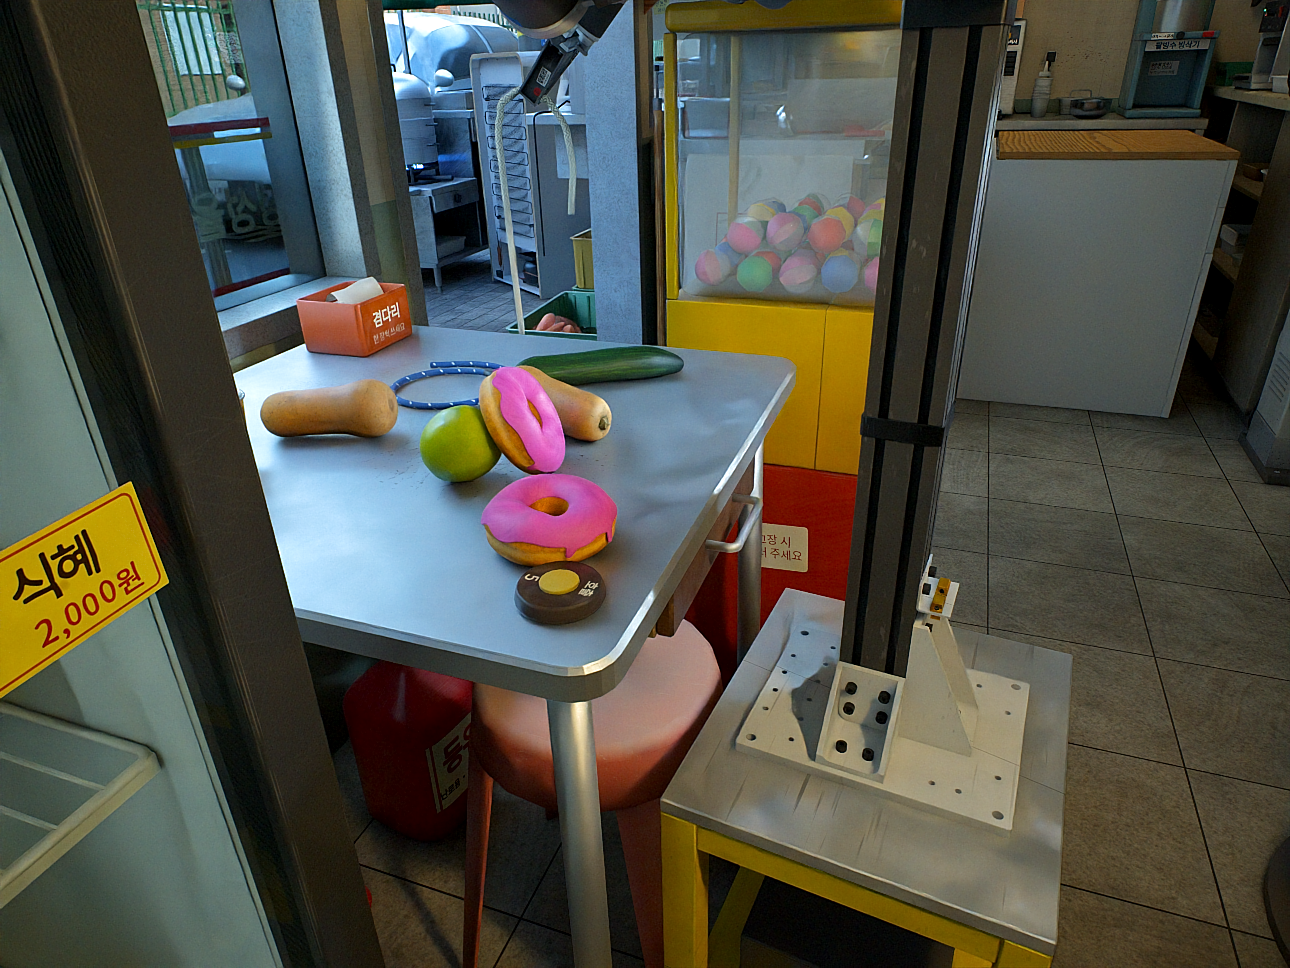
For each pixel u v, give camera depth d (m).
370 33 1.292
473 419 0.714
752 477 0.921
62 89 0.318
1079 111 3.316
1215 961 1.081
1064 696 0.840
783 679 0.858
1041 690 0.848
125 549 0.378
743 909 0.996
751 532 1.100
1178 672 1.579
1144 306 2.545
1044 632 1.698
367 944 0.590
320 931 0.538
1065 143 2.659
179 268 0.375
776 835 0.698
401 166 1.401
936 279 0.608
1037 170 2.489
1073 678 1.571
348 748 1.458
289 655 0.475
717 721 0.820
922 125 0.563
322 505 0.717
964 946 0.651
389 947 1.127
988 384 2.803
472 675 0.542
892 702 0.762
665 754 0.858
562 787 0.611
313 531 0.677
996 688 0.838
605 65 2.294
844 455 1.116
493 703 0.902
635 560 0.624
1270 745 1.410
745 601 1.152
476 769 0.930
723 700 0.847
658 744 0.852
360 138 1.302
